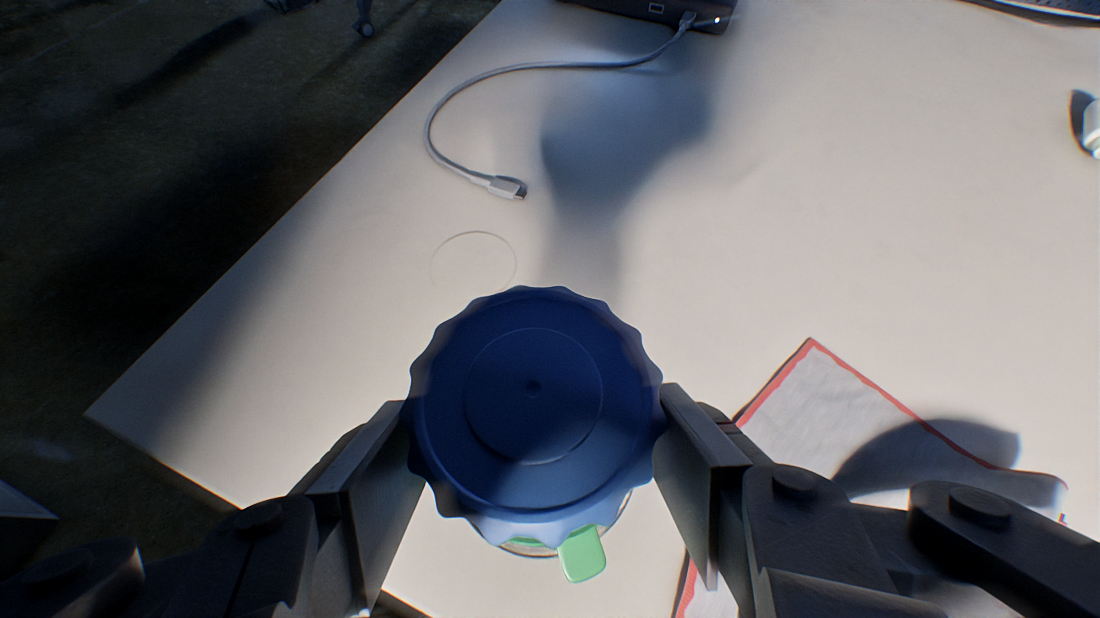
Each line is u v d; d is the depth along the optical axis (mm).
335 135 1478
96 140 1461
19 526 787
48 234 1238
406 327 248
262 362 236
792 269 271
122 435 215
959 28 432
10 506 802
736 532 57
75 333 1068
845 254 278
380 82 1648
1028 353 241
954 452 209
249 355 239
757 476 56
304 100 1585
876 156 329
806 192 308
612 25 433
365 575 63
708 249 280
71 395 983
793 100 367
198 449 212
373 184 311
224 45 1787
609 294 261
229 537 50
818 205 301
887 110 360
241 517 51
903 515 54
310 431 217
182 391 227
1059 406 225
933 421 220
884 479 201
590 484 72
